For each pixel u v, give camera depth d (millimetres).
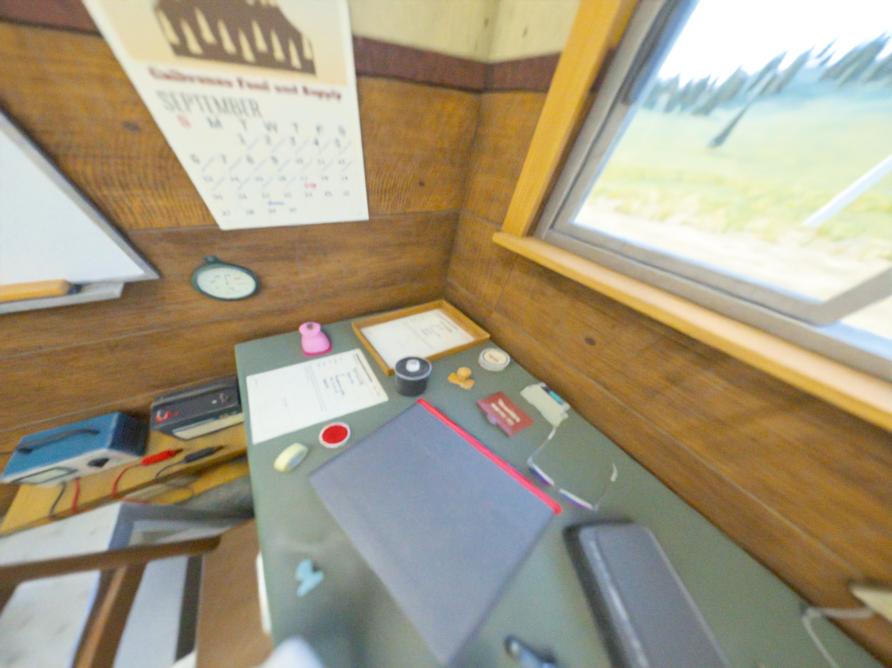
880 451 300
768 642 358
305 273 688
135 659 571
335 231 636
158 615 622
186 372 772
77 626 385
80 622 388
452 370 715
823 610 374
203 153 430
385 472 413
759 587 403
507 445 556
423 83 497
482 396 653
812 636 364
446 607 302
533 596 378
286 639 332
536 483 500
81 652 374
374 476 407
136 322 600
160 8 318
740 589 400
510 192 584
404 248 765
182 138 408
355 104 465
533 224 574
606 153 433
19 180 369
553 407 578
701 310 386
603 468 531
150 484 754
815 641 361
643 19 335
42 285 442
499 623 355
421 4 412
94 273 487
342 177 546
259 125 433
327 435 533
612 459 547
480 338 769
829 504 351
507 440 565
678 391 453
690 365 423
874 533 328
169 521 597
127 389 729
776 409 358
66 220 419
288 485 469
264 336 794
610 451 561
